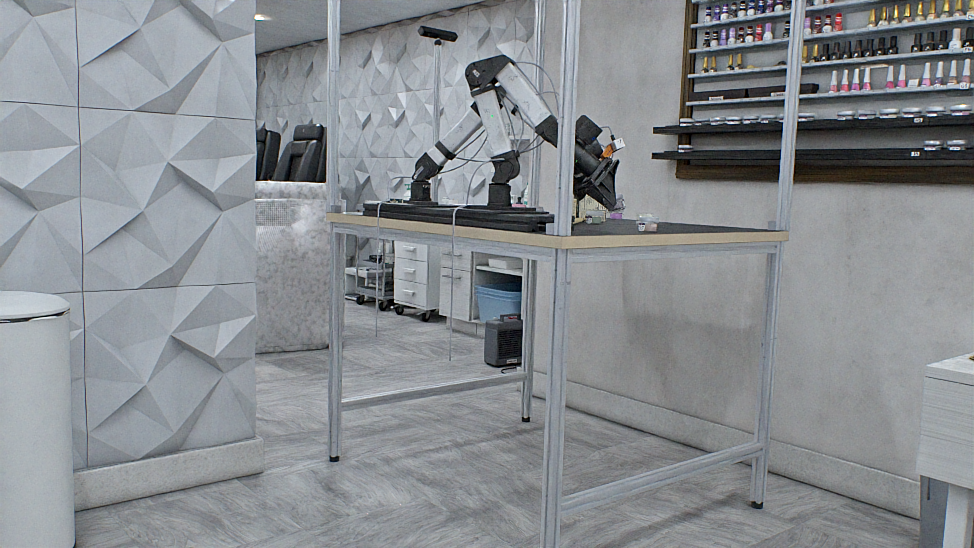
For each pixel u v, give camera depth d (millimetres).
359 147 7396
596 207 2709
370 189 7264
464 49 6163
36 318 1990
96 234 2422
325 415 3525
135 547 2236
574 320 3734
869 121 2551
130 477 2540
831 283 2786
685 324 3260
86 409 2464
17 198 2297
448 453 3084
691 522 2518
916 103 2539
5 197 2276
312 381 4102
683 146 3112
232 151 2664
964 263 2462
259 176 7747
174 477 2628
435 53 3039
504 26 5807
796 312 2890
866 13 2644
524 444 3218
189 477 2659
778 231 2517
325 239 4786
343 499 2613
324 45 7786
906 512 2614
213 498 2589
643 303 3420
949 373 1219
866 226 2685
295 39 7854
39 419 2021
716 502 2685
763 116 2847
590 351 3666
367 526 2417
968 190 2444
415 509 2552
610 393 3570
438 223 2354
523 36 5642
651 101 3337
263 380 4092
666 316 3331
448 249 5511
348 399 2983
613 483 2220
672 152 3134
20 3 2245
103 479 2490
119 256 2477
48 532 2066
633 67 3401
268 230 4625
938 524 2254
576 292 3716
